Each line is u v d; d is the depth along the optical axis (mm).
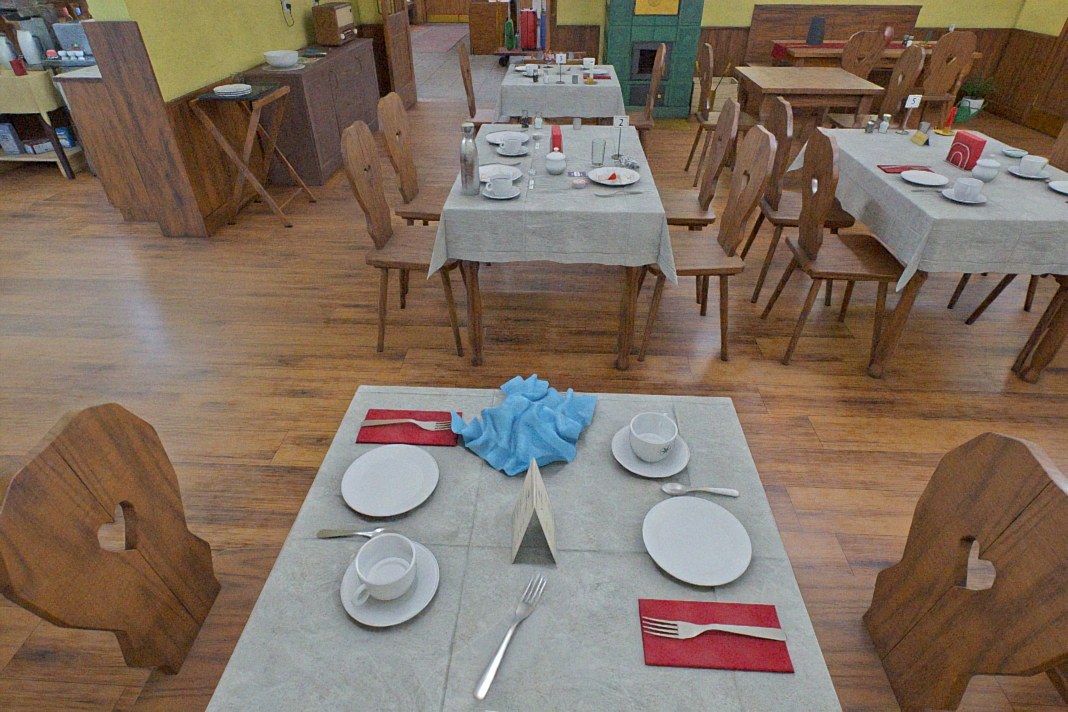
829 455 2153
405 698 753
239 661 792
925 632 982
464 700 751
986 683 1492
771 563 917
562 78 4152
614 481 1056
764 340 2773
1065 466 2108
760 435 2241
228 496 1995
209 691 1039
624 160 2490
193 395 2439
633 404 1231
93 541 910
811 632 825
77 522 885
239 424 2293
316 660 793
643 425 1115
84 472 904
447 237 2198
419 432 1152
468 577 897
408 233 2666
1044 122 5729
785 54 5532
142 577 1001
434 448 1125
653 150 5290
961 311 2990
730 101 2692
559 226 2135
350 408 1221
